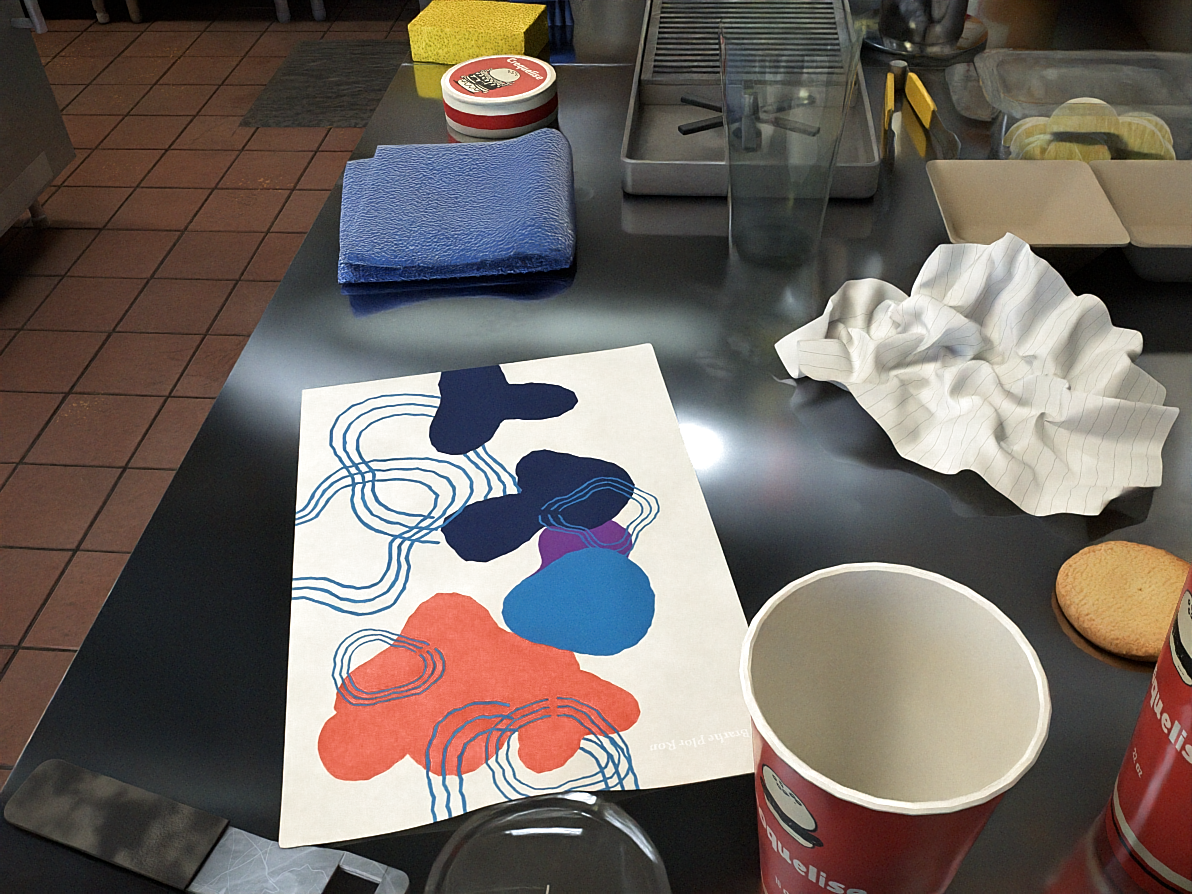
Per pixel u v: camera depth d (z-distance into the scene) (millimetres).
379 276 737
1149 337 671
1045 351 628
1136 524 556
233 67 3285
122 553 1815
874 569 361
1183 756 365
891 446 605
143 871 429
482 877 428
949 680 373
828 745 413
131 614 532
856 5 1088
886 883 337
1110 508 565
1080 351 643
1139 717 401
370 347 688
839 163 784
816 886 354
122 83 3227
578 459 604
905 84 934
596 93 954
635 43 1033
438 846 438
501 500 581
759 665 355
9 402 2118
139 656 513
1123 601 505
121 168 2825
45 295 2394
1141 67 961
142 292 2397
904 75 933
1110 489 554
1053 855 427
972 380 629
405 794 454
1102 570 520
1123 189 753
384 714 484
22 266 2486
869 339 642
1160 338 670
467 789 452
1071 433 602
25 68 2339
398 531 567
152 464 1971
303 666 505
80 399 2118
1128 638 492
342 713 486
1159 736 376
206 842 437
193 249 2517
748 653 337
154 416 2074
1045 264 634
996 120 893
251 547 563
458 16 1006
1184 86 915
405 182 801
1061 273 708
